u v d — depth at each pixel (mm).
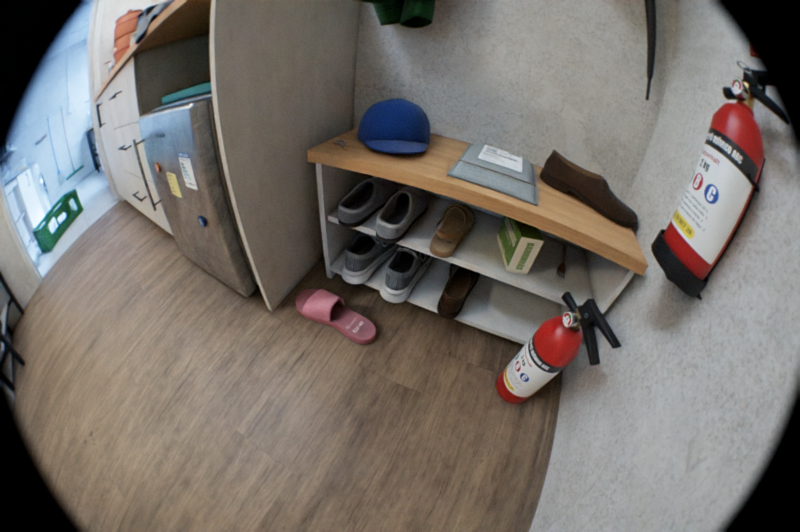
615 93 431
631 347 408
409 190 746
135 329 612
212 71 306
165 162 504
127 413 406
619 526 159
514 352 754
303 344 713
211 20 230
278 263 735
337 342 733
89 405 340
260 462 458
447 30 517
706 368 175
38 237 575
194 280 817
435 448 543
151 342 601
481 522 399
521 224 600
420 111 576
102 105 576
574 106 517
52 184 1093
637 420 289
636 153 496
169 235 982
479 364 720
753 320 99
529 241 569
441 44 552
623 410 344
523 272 635
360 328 743
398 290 757
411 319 815
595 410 440
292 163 635
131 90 412
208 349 643
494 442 555
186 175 490
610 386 428
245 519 337
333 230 803
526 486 460
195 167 454
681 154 311
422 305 796
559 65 463
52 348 358
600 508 232
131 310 659
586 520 240
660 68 299
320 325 766
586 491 301
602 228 463
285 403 583
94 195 1321
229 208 577
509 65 525
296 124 582
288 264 784
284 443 507
